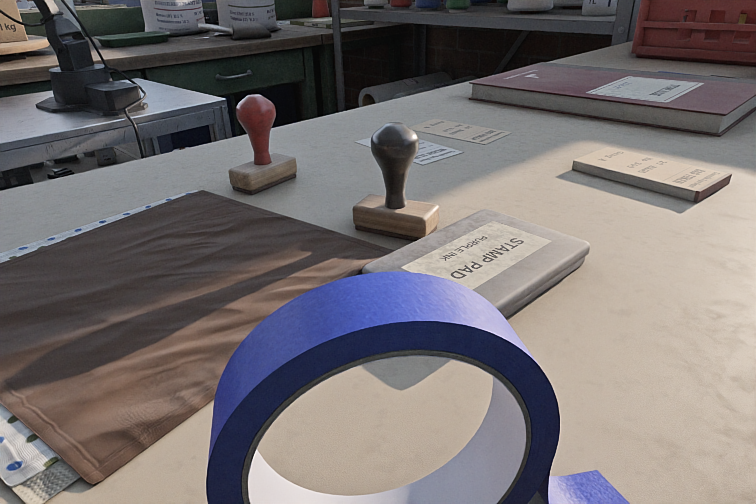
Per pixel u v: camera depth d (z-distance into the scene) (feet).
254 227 1.311
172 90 4.829
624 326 0.936
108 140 3.900
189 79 6.156
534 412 0.490
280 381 0.416
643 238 1.227
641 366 0.843
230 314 0.981
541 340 0.907
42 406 0.787
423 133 2.047
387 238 1.263
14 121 3.919
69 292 1.066
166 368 0.853
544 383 0.476
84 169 9.193
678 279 1.068
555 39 6.597
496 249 1.092
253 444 0.439
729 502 0.634
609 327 0.934
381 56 8.807
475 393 0.799
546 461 0.524
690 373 0.827
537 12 5.400
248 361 0.449
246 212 1.397
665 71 2.821
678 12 3.180
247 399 0.418
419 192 1.515
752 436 0.718
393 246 1.226
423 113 2.324
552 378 0.824
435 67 8.074
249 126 1.491
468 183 1.566
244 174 1.508
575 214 1.353
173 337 0.925
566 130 2.025
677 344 0.889
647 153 1.758
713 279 1.064
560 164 1.689
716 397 0.782
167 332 0.938
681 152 1.756
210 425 0.758
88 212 1.449
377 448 0.713
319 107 10.030
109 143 3.911
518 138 1.953
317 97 9.928
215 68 6.324
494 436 0.569
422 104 2.475
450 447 0.711
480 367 0.452
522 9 5.289
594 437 0.721
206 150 1.925
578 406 0.771
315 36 7.006
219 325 0.952
